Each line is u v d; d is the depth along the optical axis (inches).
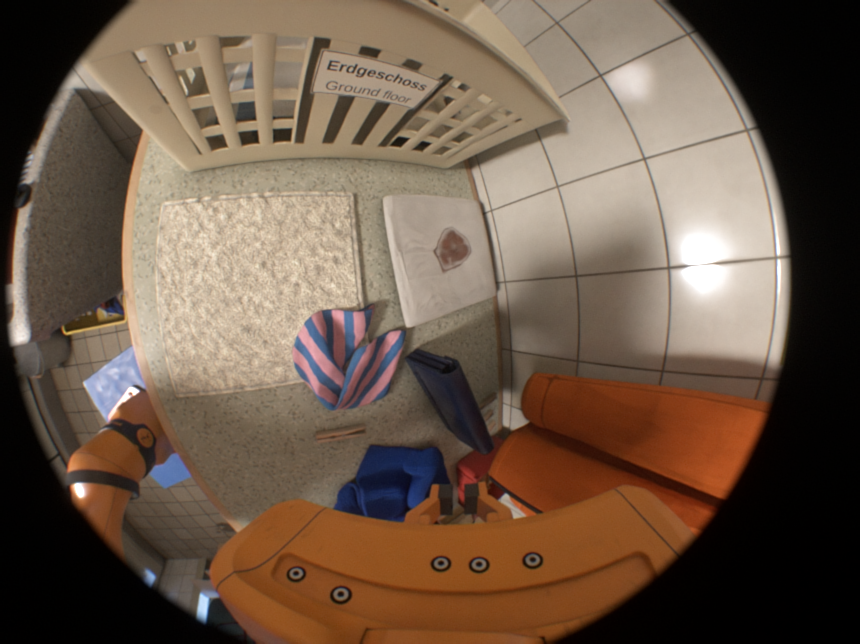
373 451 10.33
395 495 9.55
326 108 6.13
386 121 7.77
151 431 6.42
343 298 10.38
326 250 10.10
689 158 2.93
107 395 6.00
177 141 4.30
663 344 5.52
